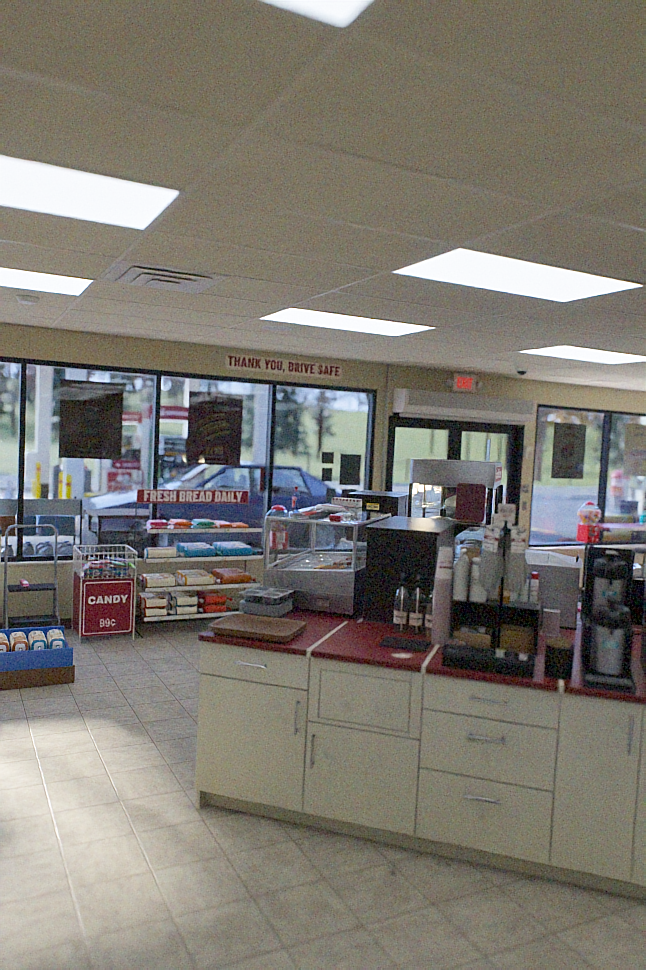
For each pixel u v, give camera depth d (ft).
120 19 5.238
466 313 15.832
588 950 8.773
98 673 18.026
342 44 5.426
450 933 8.961
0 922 8.771
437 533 12.311
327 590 12.944
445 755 10.340
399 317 16.709
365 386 25.879
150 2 5.015
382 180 8.160
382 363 26.036
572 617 12.893
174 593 22.420
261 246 11.173
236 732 11.346
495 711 10.097
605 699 9.645
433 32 5.213
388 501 17.033
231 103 6.465
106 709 15.700
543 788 9.939
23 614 21.354
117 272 13.387
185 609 21.925
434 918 9.233
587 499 100.700
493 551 10.568
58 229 10.768
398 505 17.007
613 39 5.193
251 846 10.671
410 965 8.374
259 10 5.047
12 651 16.639
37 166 8.207
